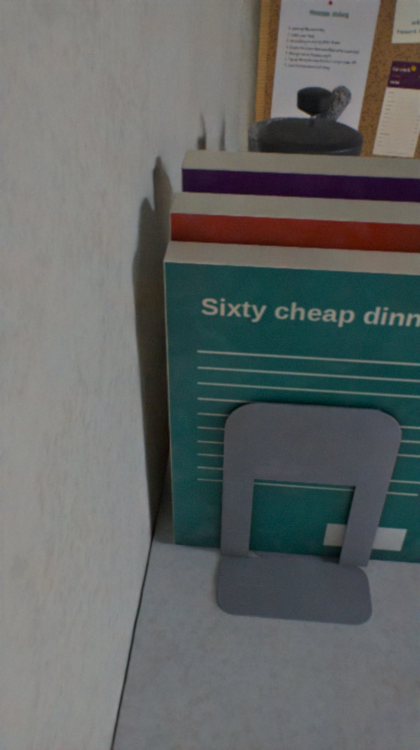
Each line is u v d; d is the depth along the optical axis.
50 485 0.205
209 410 0.363
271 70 1.456
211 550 0.442
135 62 0.297
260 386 0.349
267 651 0.384
